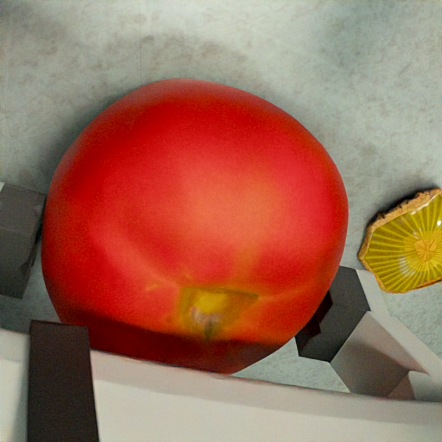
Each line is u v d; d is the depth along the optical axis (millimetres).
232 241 82
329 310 109
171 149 82
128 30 113
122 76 120
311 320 117
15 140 123
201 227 81
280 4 116
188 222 81
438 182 158
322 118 137
